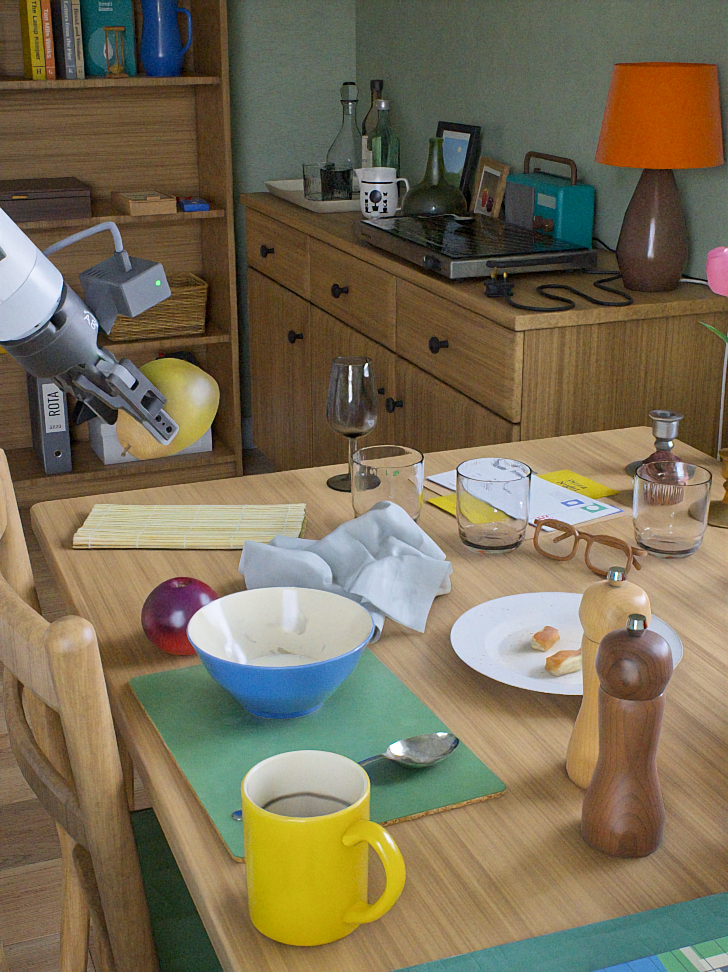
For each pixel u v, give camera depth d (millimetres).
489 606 1291
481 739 1097
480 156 3291
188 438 1242
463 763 1053
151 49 3542
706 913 875
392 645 1256
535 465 1736
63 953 1555
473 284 2472
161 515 1548
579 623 1279
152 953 1131
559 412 2329
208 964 1265
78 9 3416
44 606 3130
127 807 1068
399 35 3652
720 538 1500
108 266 1197
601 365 2330
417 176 3657
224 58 3520
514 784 1034
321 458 3276
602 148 2336
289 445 3508
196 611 1212
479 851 953
